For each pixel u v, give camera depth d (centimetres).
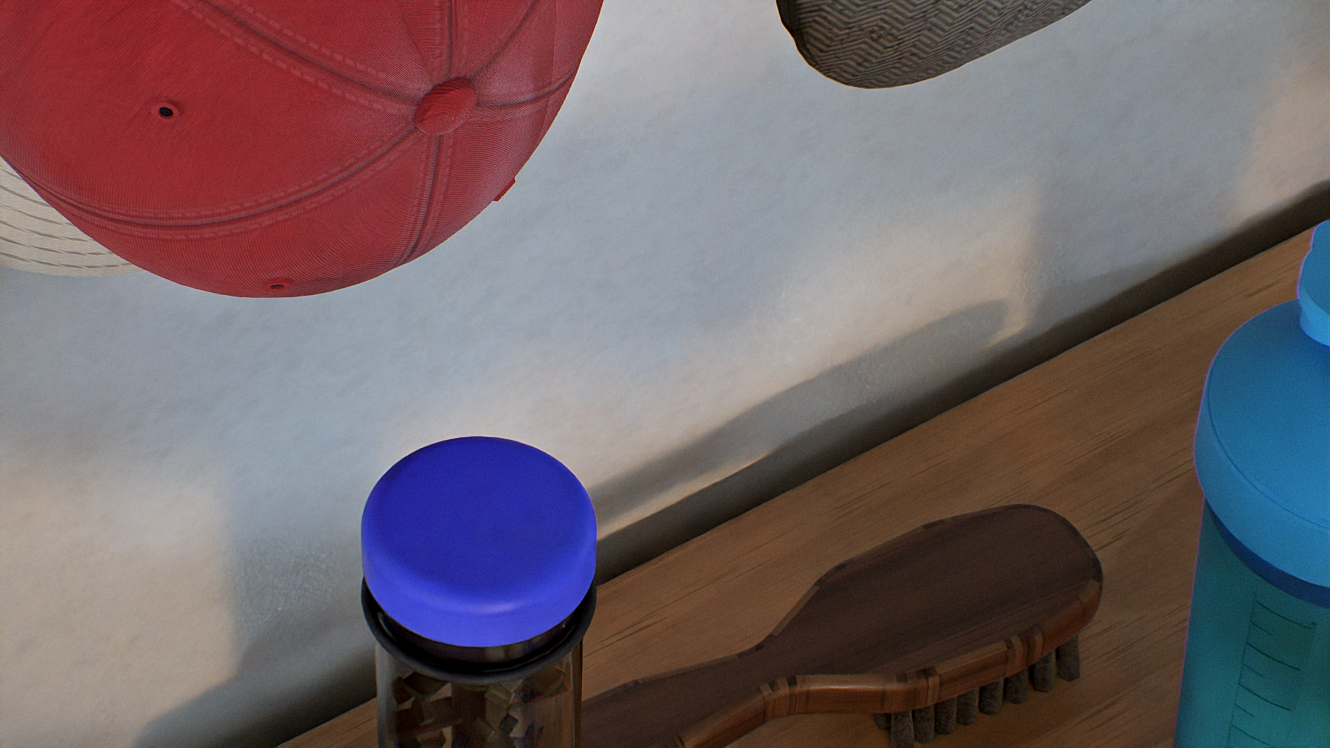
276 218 75.3
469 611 72.2
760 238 109.4
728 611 112.0
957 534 109.5
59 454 96.5
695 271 108.5
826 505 115.2
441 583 72.3
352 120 73.3
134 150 73.6
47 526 98.1
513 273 103.3
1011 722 109.4
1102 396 119.0
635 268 106.6
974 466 116.7
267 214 75.1
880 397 119.0
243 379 99.2
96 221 76.5
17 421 94.7
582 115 100.7
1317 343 94.6
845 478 116.1
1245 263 123.8
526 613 72.6
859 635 106.6
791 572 113.2
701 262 108.4
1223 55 118.4
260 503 103.0
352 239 76.9
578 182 102.5
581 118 100.8
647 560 116.8
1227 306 122.2
